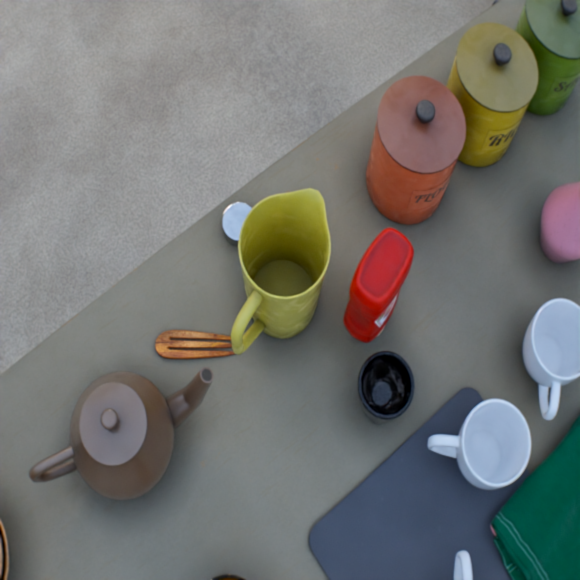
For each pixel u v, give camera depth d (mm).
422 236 1095
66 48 2038
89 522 982
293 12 2078
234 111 1994
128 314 1056
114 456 896
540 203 1113
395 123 977
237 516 990
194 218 1915
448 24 2081
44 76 2014
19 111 1986
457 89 1026
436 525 987
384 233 916
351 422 1025
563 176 1125
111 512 987
